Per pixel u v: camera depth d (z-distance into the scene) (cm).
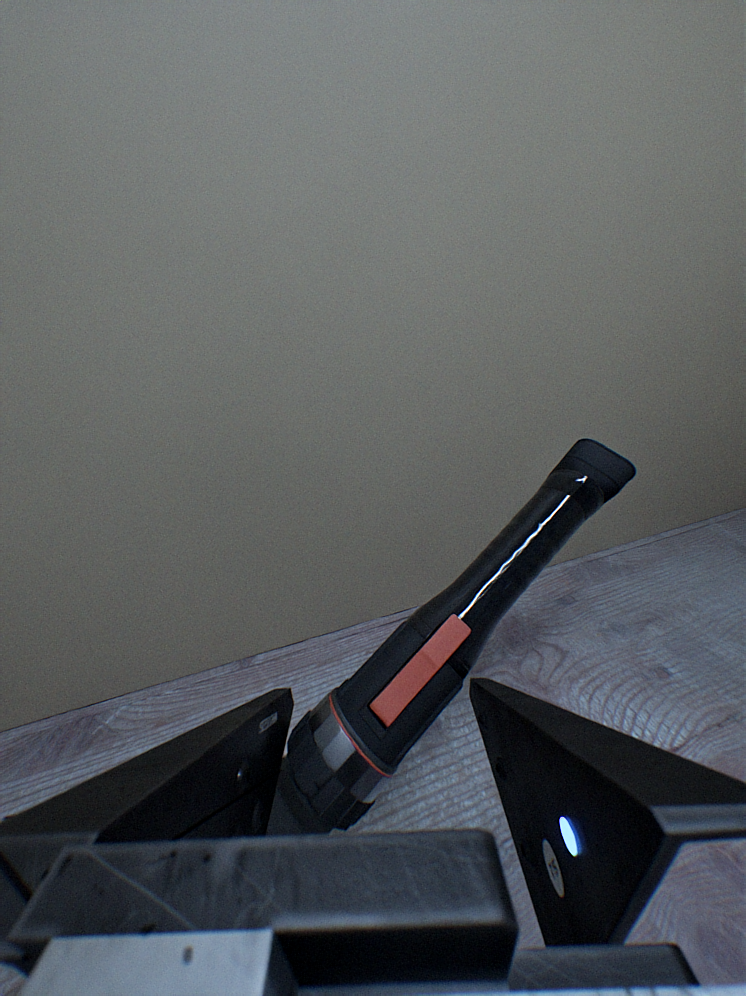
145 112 13.1
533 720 7.8
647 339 26.4
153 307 15.8
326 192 16.0
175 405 17.8
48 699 23.1
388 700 11.3
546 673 25.1
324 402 20.3
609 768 5.3
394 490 24.9
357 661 26.7
